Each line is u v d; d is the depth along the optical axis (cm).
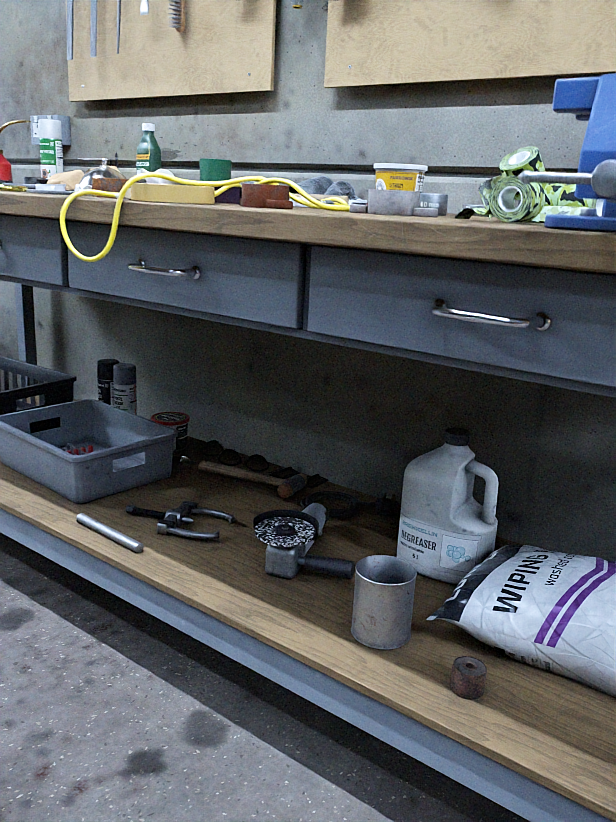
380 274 94.2
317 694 117.6
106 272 127.3
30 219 137.8
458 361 91.4
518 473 162.1
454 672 108.7
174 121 204.3
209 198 114.7
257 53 178.5
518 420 159.7
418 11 151.9
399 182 142.8
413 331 92.9
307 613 128.2
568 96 68.0
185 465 190.8
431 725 103.8
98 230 126.5
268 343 199.0
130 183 112.2
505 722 103.6
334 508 172.1
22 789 119.2
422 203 120.1
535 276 82.1
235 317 111.1
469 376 164.8
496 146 151.1
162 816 115.4
